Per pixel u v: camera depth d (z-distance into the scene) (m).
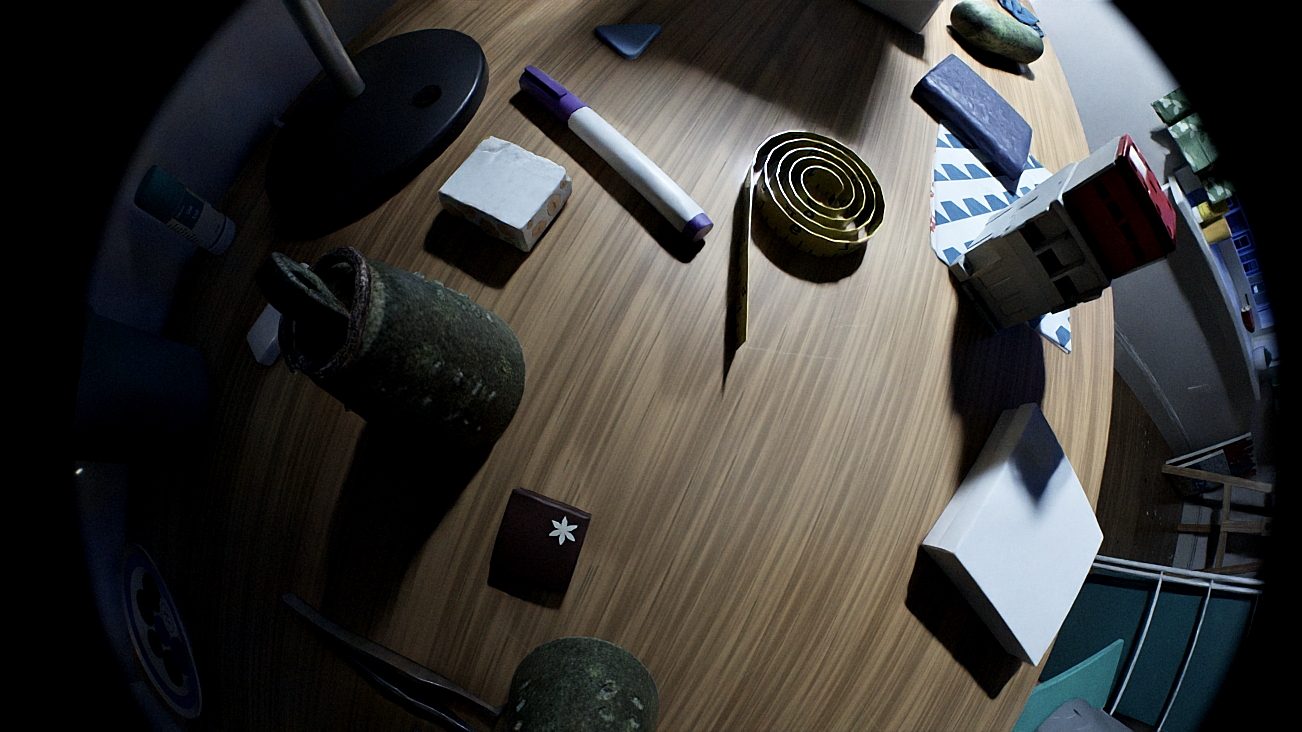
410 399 0.102
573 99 0.163
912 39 0.217
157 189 0.074
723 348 0.174
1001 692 0.178
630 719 0.120
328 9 0.134
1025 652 0.155
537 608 0.158
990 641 0.179
